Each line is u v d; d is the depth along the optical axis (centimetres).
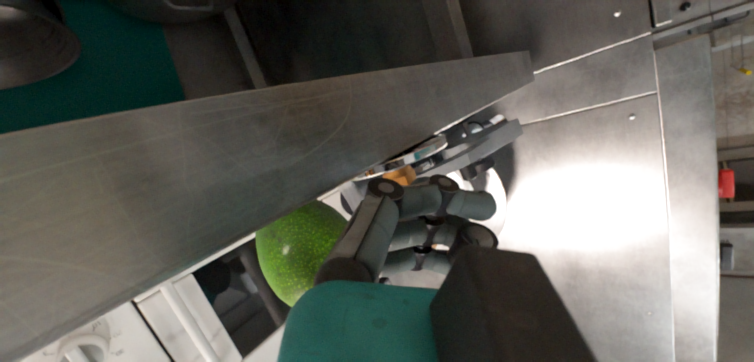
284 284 14.8
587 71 37.9
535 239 52.9
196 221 7.7
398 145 14.5
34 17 37.4
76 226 5.9
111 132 6.5
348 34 60.4
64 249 5.8
